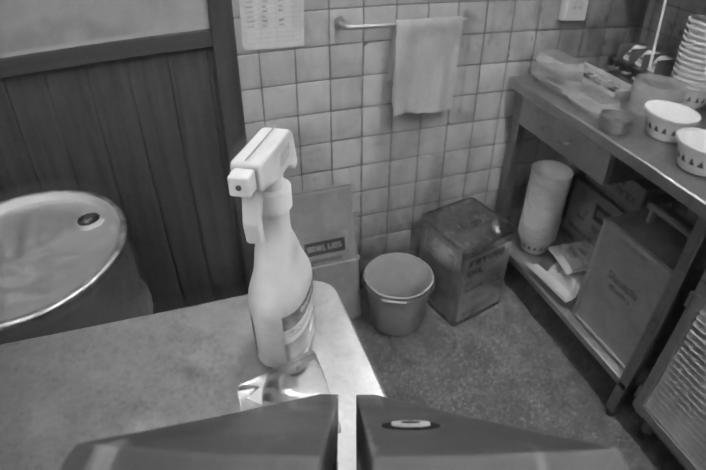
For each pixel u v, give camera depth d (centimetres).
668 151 122.4
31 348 49.7
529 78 162.5
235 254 170.6
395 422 7.0
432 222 175.6
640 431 143.0
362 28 134.8
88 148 134.1
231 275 175.0
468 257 165.0
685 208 171.0
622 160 124.2
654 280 129.4
